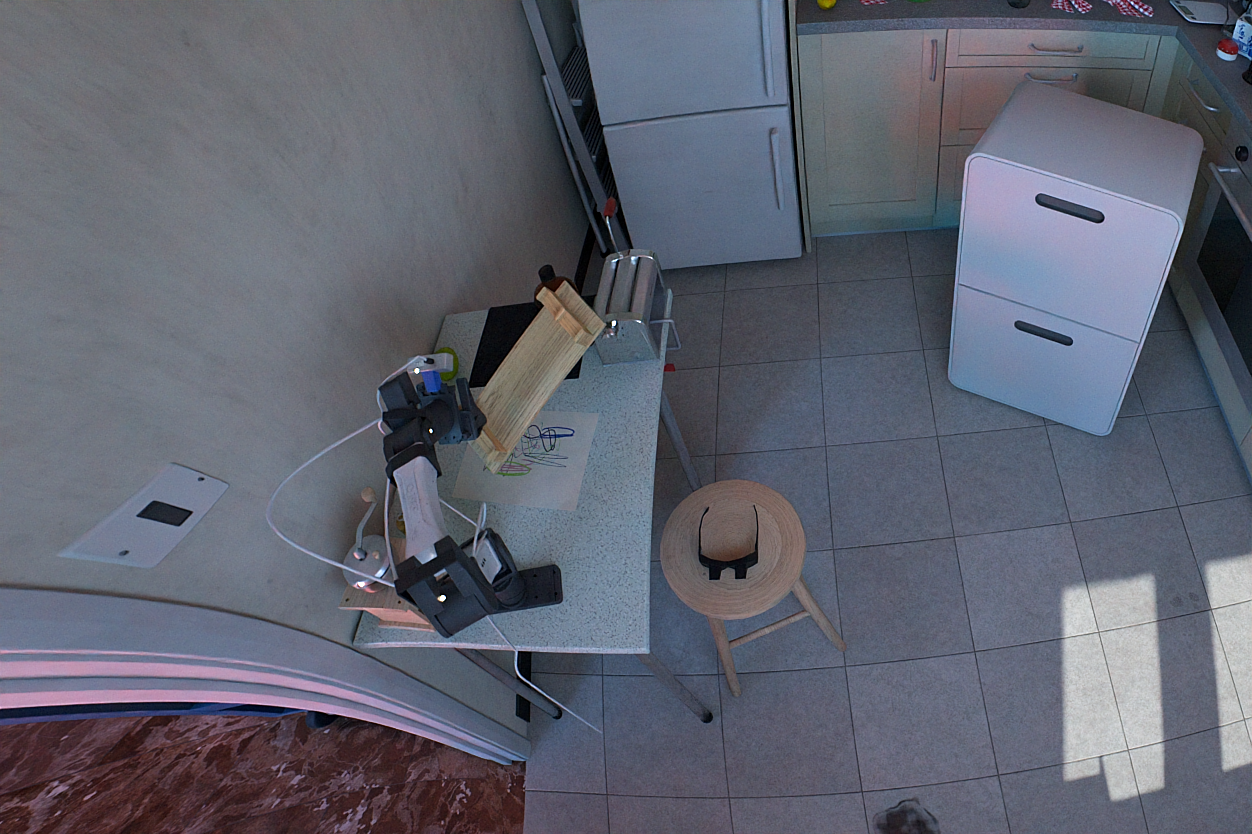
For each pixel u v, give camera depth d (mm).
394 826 1321
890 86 2278
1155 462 2282
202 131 794
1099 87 2417
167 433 732
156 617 708
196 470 755
